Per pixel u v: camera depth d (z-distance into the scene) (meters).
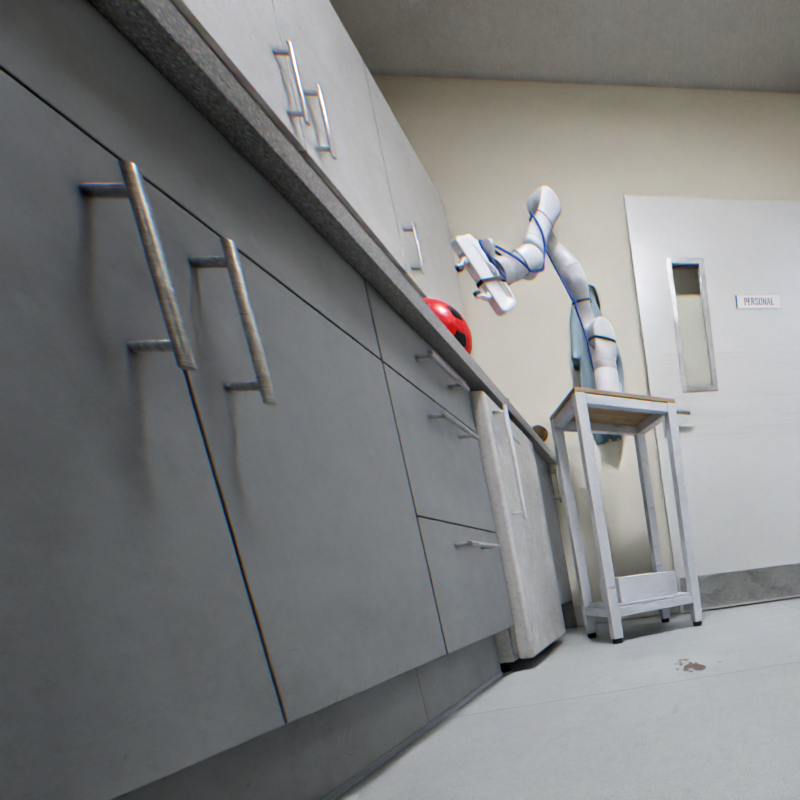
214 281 0.499
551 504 2.210
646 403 1.718
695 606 1.900
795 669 1.046
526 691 1.143
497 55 1.971
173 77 0.480
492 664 1.319
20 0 0.359
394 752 0.798
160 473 0.413
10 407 0.319
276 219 0.609
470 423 1.242
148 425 0.409
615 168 2.197
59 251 0.361
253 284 0.554
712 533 2.392
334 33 1.337
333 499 0.642
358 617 0.659
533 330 2.231
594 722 0.844
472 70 2.017
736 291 2.259
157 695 0.385
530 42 1.938
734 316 2.273
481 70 2.021
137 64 0.447
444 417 0.991
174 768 0.390
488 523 1.271
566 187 2.173
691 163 2.252
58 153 0.370
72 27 0.394
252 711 0.470
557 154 2.148
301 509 0.579
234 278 0.480
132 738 0.363
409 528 0.839
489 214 2.133
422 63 1.967
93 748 0.338
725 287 2.246
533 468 1.756
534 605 1.481
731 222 2.213
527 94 2.095
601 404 1.615
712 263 2.219
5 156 0.336
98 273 0.387
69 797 0.321
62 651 0.328
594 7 1.844
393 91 2.008
